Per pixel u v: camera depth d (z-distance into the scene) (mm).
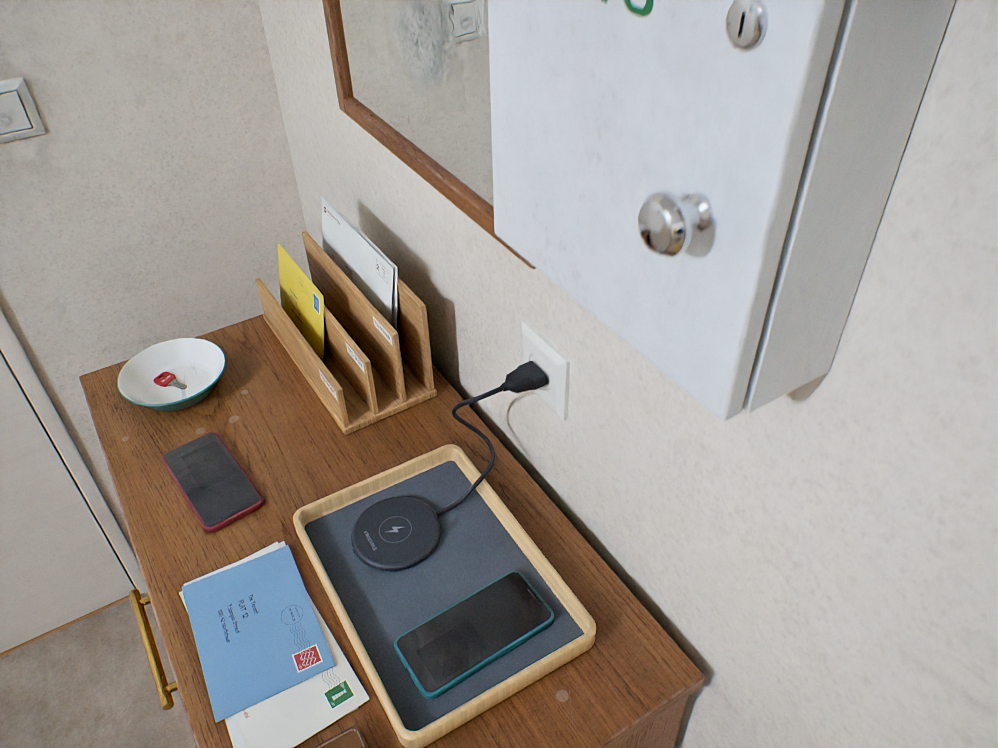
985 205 370
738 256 394
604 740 696
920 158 389
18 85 1129
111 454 975
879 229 424
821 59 323
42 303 1328
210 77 1270
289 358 1111
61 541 1605
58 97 1172
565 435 855
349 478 937
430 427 1000
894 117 373
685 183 408
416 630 763
